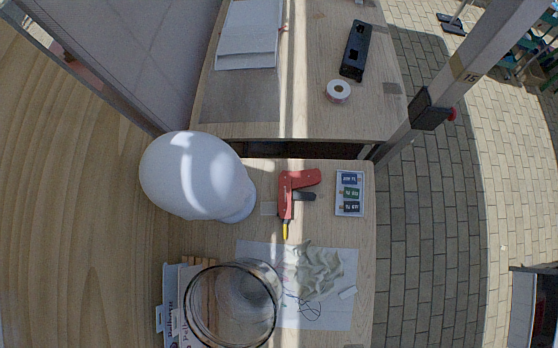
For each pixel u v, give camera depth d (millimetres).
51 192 207
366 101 663
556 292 932
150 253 430
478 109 1452
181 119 743
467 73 245
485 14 180
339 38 729
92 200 280
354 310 504
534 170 1308
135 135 383
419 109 374
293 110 665
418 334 1123
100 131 292
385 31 735
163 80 606
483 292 1143
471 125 1422
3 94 135
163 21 547
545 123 1398
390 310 1177
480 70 234
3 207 143
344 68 682
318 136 643
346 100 662
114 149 328
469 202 1294
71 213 239
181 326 403
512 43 176
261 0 793
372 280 519
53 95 199
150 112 558
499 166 1341
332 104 665
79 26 282
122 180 351
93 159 281
